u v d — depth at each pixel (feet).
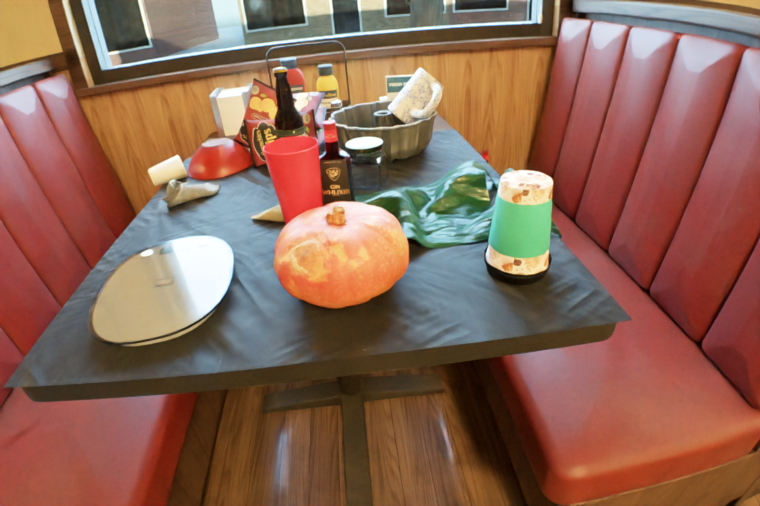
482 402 4.135
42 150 3.500
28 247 3.178
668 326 2.786
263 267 2.069
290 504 3.396
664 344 2.625
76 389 1.502
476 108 4.787
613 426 2.192
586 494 2.118
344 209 1.811
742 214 2.221
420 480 3.500
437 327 1.601
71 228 3.761
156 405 2.612
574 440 2.165
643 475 2.091
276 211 2.451
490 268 1.818
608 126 3.492
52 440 2.329
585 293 1.695
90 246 3.953
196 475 3.138
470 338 1.536
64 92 3.936
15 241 3.086
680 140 2.687
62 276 3.468
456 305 1.702
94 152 4.280
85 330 1.744
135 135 4.602
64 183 3.721
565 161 4.177
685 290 2.652
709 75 2.405
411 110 3.198
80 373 1.520
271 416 4.195
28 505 1.995
